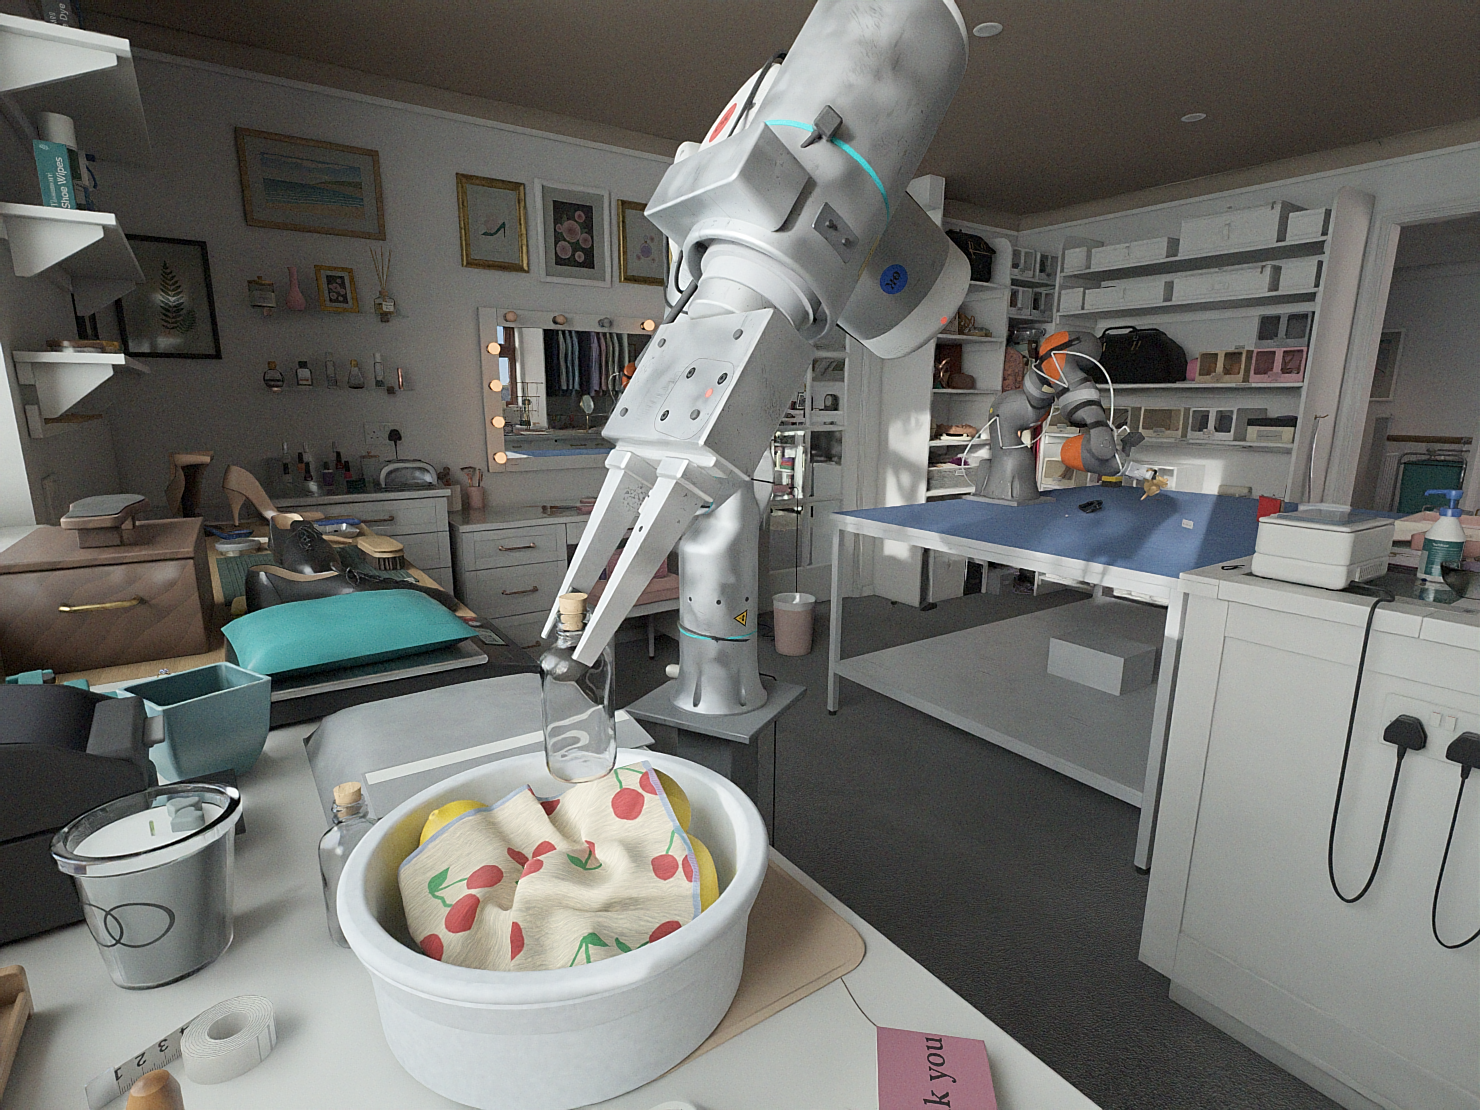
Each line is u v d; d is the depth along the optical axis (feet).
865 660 9.823
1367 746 4.071
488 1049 1.152
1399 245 19.061
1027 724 7.922
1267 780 4.493
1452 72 9.022
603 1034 1.169
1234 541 7.677
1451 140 10.846
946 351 15.712
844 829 7.321
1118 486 12.307
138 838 1.462
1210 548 7.308
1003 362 15.255
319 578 3.776
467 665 2.843
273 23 8.007
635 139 11.349
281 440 9.576
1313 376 11.553
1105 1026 5.040
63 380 4.677
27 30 4.262
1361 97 9.782
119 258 5.768
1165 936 5.097
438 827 1.501
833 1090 1.244
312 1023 1.370
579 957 1.219
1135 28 8.000
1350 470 12.411
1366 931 4.174
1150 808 6.506
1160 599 13.941
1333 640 4.119
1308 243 11.381
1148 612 12.120
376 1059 1.297
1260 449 13.268
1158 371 13.415
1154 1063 4.761
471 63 8.942
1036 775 8.394
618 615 1.291
